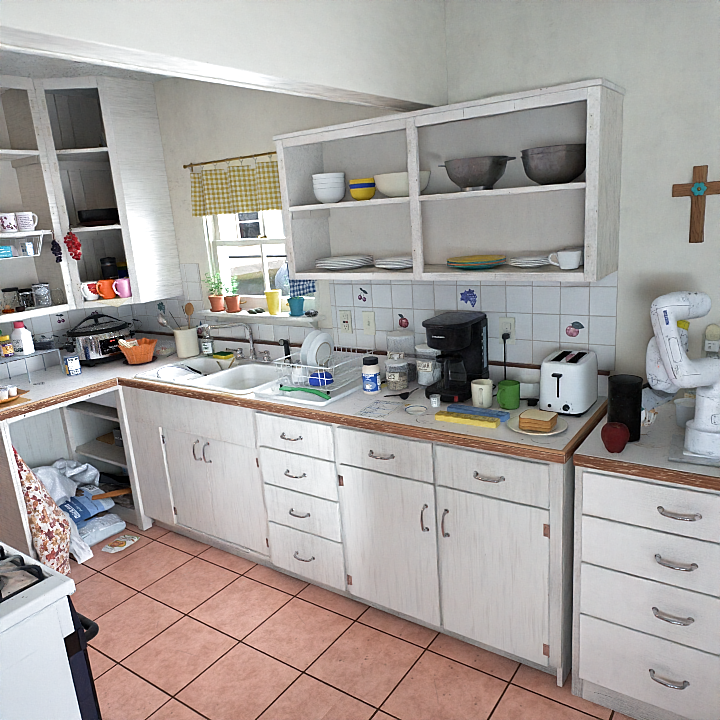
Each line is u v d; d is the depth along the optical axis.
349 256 2.872
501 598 2.158
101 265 3.493
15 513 2.918
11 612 1.294
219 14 1.487
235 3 1.524
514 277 2.160
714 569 1.720
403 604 2.439
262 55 1.613
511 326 2.523
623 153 2.139
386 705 2.130
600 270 2.037
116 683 2.328
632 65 2.058
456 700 2.129
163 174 3.508
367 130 2.356
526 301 2.467
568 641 2.168
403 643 2.425
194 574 3.007
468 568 2.209
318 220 2.880
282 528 2.756
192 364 3.487
